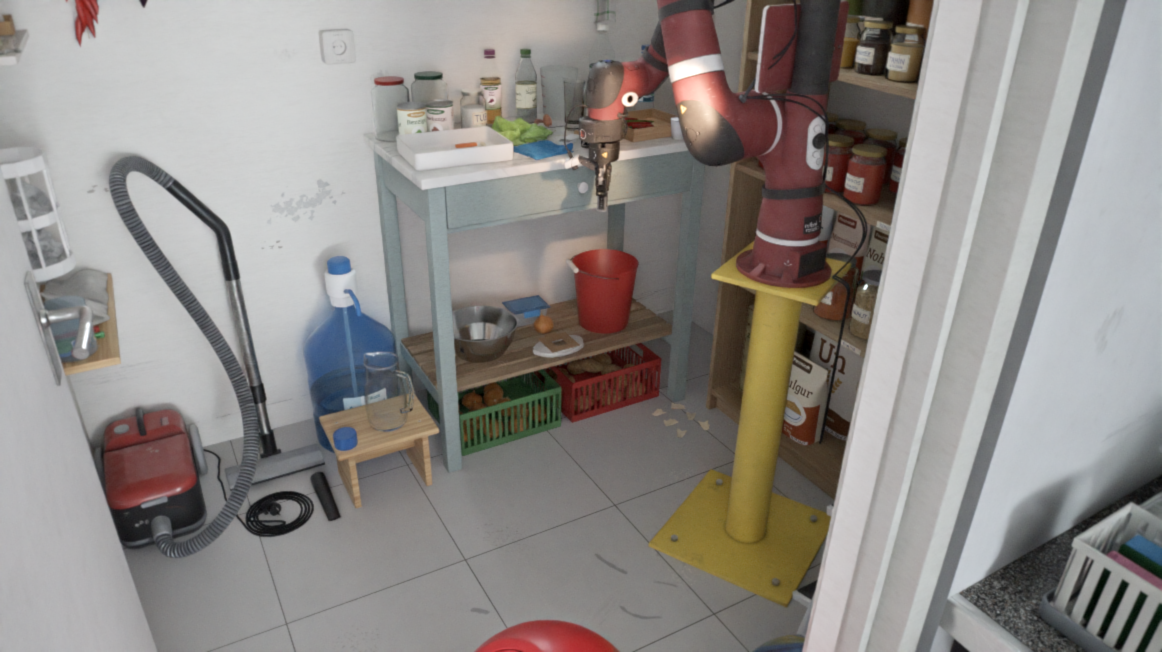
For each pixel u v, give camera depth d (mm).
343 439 2119
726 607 1929
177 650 1786
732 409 2581
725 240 2421
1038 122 540
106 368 2229
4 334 822
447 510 2228
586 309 2604
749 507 2055
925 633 809
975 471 715
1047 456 754
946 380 653
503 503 2258
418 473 2371
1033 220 573
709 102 1552
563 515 2217
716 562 2046
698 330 3196
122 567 1221
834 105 2372
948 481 674
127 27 1924
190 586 1958
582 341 2549
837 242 2342
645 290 3098
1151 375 804
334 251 2422
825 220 2393
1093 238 628
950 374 649
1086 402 749
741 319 2589
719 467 2416
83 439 1142
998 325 609
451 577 2005
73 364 1689
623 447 2500
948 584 769
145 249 1913
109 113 1980
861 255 2298
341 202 2371
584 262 2683
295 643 1813
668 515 2222
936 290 629
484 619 1887
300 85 2180
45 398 952
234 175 2191
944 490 679
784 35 1544
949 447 665
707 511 2220
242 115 2138
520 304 2678
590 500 2275
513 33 2417
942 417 665
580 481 2349
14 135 1898
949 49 586
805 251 1710
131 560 2031
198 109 2078
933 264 626
